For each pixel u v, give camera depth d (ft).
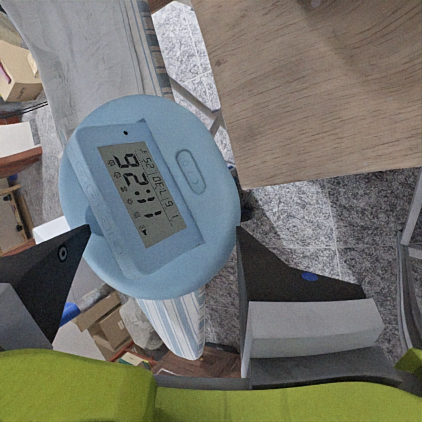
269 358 0.219
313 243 3.990
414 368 0.213
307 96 0.760
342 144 0.754
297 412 0.176
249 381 0.214
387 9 0.580
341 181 3.465
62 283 0.355
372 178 3.233
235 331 5.673
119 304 8.199
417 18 0.566
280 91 0.797
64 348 7.527
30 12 1.363
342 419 0.174
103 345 8.055
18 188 10.340
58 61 1.398
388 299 3.585
